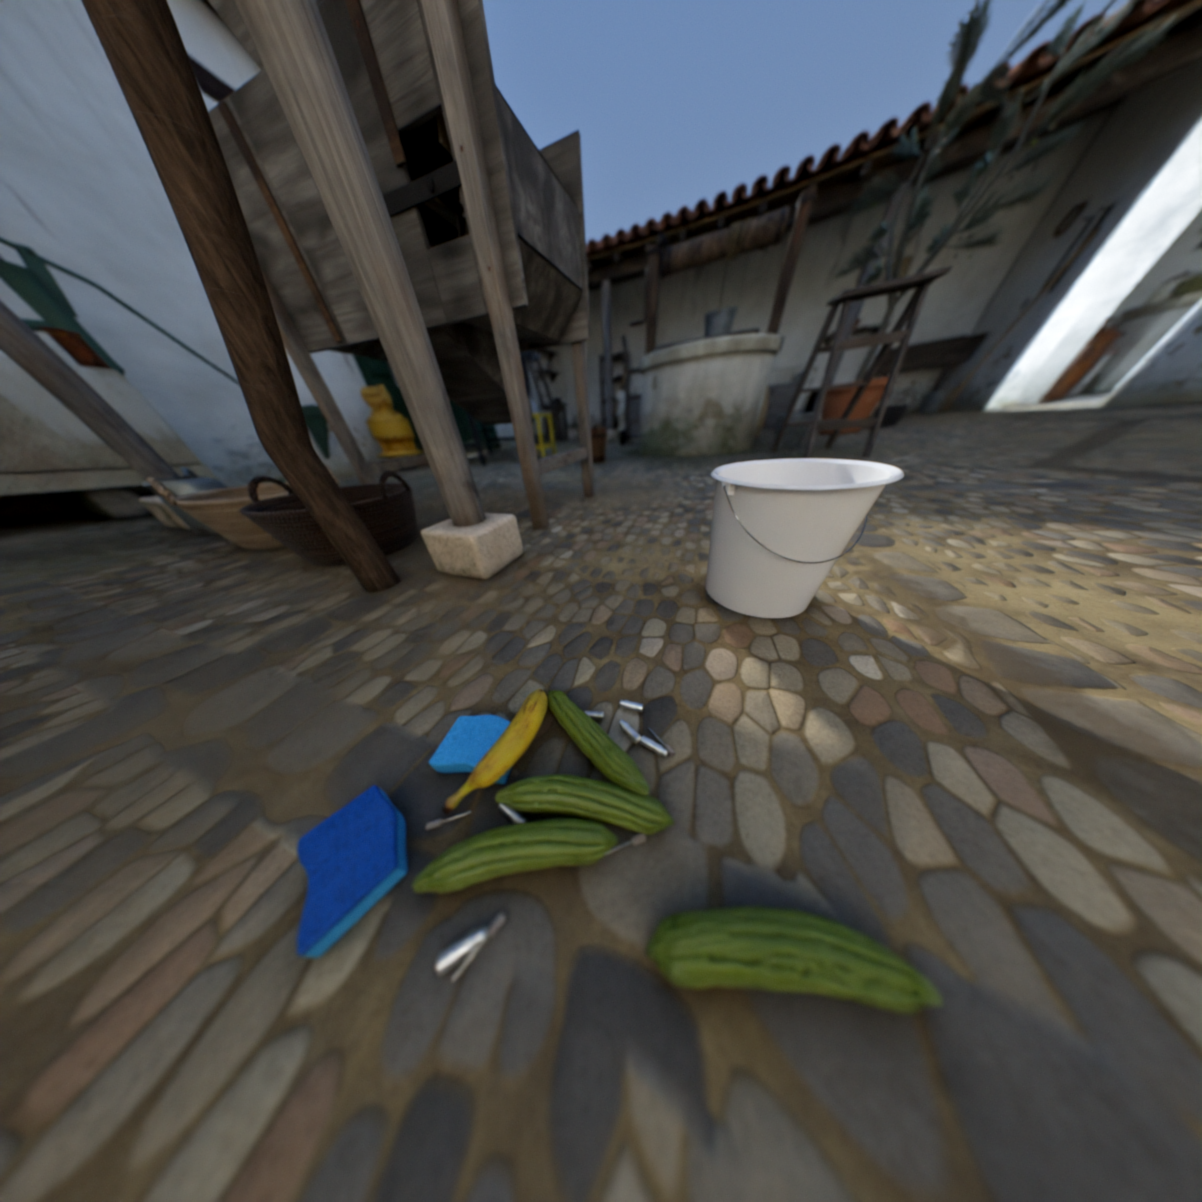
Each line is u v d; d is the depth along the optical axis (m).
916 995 0.196
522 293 0.772
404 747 0.380
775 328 2.412
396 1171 0.176
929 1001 0.196
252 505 0.885
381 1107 0.189
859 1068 0.190
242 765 0.378
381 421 2.821
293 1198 0.176
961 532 0.828
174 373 2.063
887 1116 0.180
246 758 0.386
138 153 1.935
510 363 0.832
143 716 0.460
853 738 0.353
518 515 1.321
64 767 0.401
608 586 0.707
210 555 1.079
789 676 0.437
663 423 2.657
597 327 5.773
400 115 0.693
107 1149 0.196
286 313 1.070
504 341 0.807
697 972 0.202
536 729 0.339
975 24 1.948
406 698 0.449
